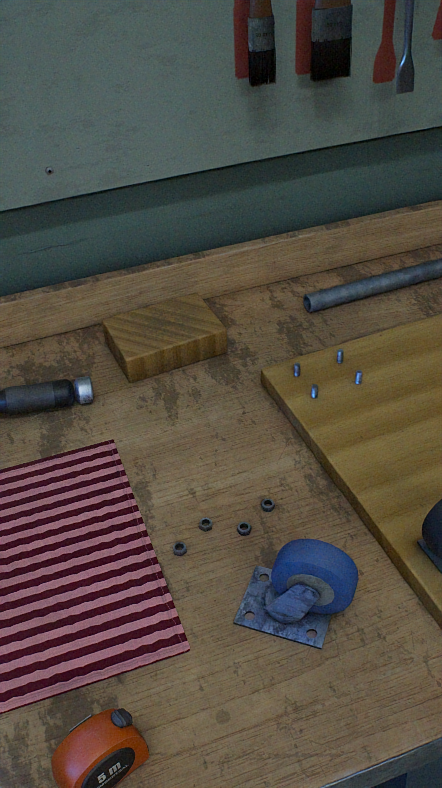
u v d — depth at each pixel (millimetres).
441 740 616
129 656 682
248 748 615
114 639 696
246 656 679
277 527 788
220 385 964
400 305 1080
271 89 943
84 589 739
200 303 1035
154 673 670
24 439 905
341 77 965
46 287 1027
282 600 680
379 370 936
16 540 788
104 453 880
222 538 781
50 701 653
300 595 665
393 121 1032
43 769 608
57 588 741
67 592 737
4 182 900
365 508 773
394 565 746
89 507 818
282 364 953
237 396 947
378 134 1036
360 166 1101
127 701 651
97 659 681
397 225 1150
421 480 797
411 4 883
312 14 862
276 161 1050
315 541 655
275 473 846
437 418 867
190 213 1054
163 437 897
